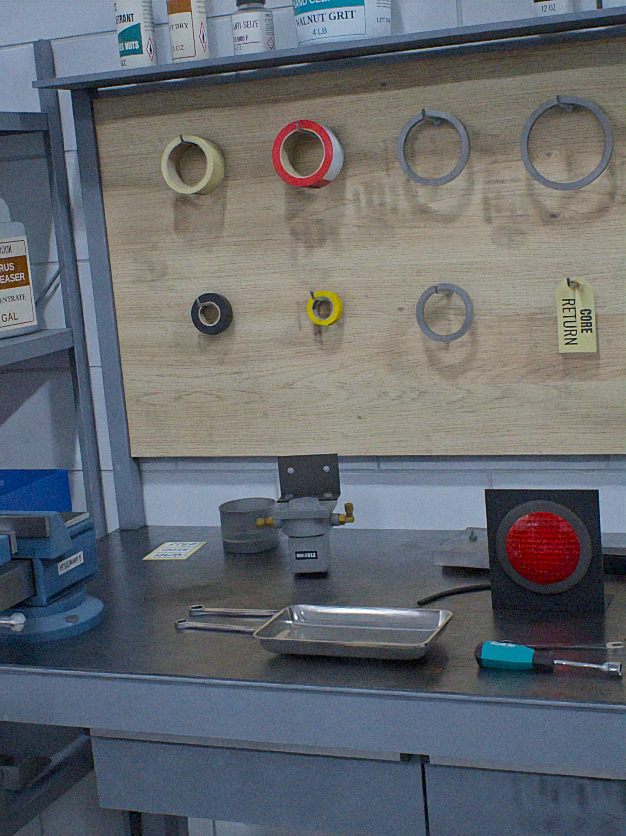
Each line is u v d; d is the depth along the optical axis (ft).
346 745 5.766
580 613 6.339
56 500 8.541
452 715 5.560
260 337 8.119
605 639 5.971
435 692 5.558
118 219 8.322
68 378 8.817
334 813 6.137
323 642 5.913
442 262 7.624
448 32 6.948
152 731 6.116
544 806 5.756
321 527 7.243
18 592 6.538
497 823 5.851
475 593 6.772
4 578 6.436
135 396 8.507
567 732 5.390
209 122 7.985
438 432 7.818
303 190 7.848
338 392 8.000
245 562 7.690
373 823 6.073
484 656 5.730
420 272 7.682
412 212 7.635
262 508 7.848
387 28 7.309
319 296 7.828
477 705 5.511
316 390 8.049
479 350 7.640
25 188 8.674
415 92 7.503
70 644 6.533
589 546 6.267
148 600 7.131
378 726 5.693
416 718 5.622
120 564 7.876
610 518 7.676
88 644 6.510
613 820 5.654
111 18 8.237
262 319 8.092
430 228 7.614
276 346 8.091
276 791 6.228
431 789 5.937
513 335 7.552
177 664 6.127
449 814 5.927
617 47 7.070
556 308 7.437
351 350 7.921
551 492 6.305
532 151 7.328
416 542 7.795
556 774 5.709
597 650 5.847
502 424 7.670
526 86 7.277
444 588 6.896
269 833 8.894
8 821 7.868
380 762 6.004
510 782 5.793
